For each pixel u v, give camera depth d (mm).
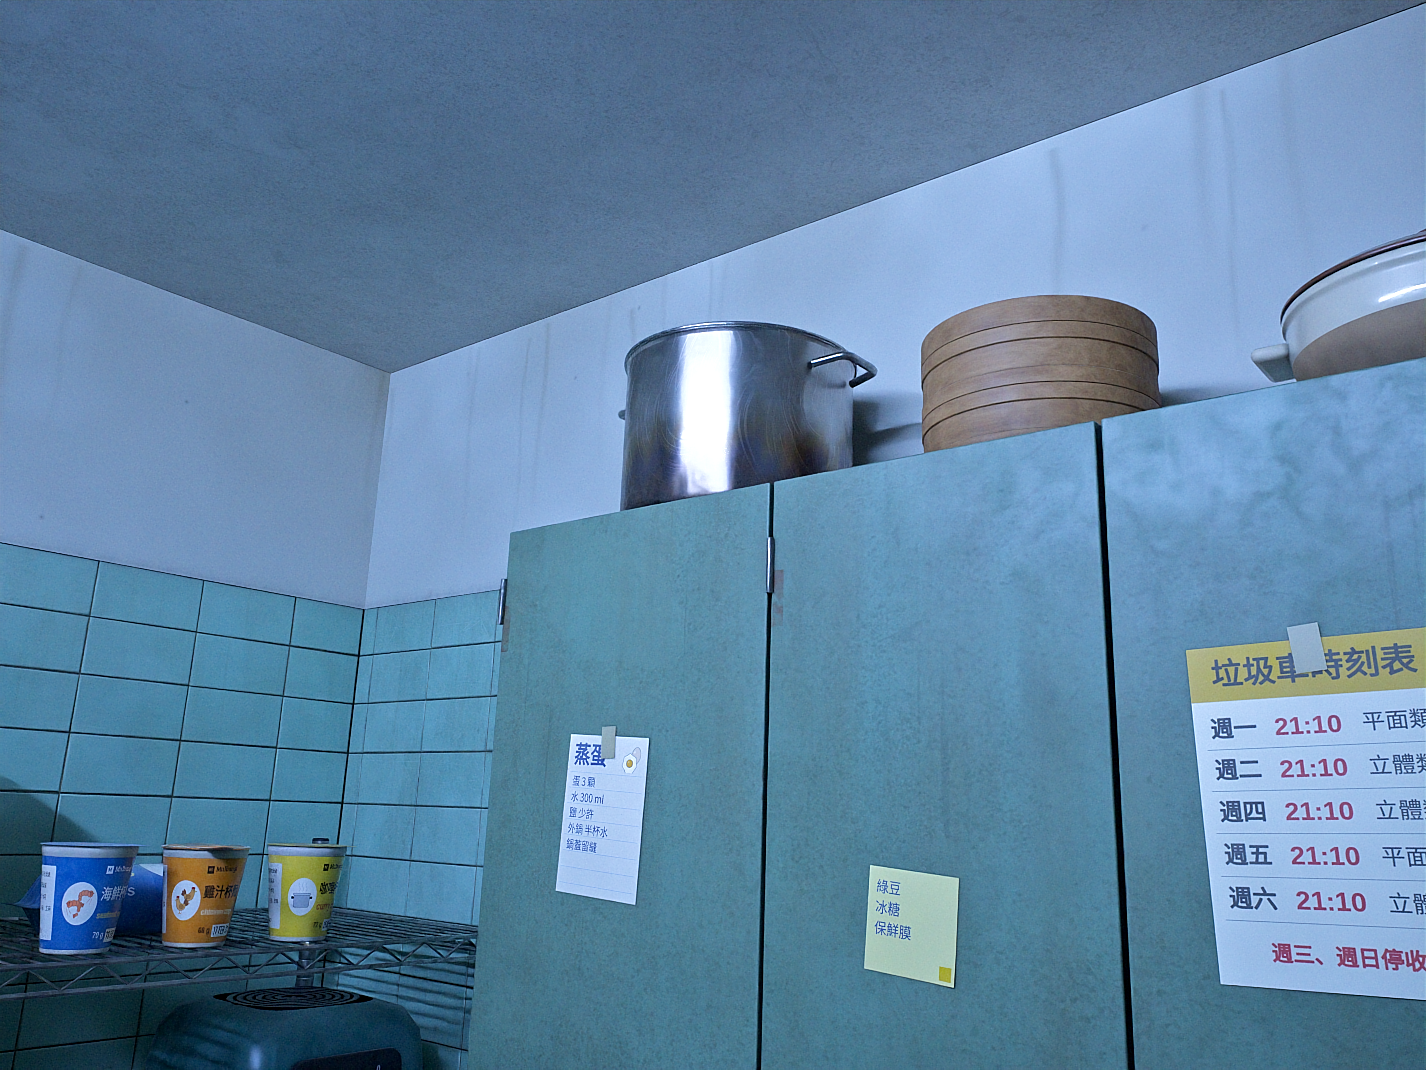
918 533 924
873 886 881
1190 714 760
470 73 1201
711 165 1354
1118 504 822
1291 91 1113
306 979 1694
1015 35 1113
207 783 1690
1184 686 766
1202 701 756
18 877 1483
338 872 1327
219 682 1724
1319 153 1083
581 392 1696
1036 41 1121
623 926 1033
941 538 909
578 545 1180
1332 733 704
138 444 1678
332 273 1665
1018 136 1276
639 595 1109
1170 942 738
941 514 914
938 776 867
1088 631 816
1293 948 692
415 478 1923
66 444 1600
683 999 973
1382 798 679
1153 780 766
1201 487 787
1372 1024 660
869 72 1176
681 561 1083
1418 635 685
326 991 1518
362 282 1691
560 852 1102
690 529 1084
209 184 1436
